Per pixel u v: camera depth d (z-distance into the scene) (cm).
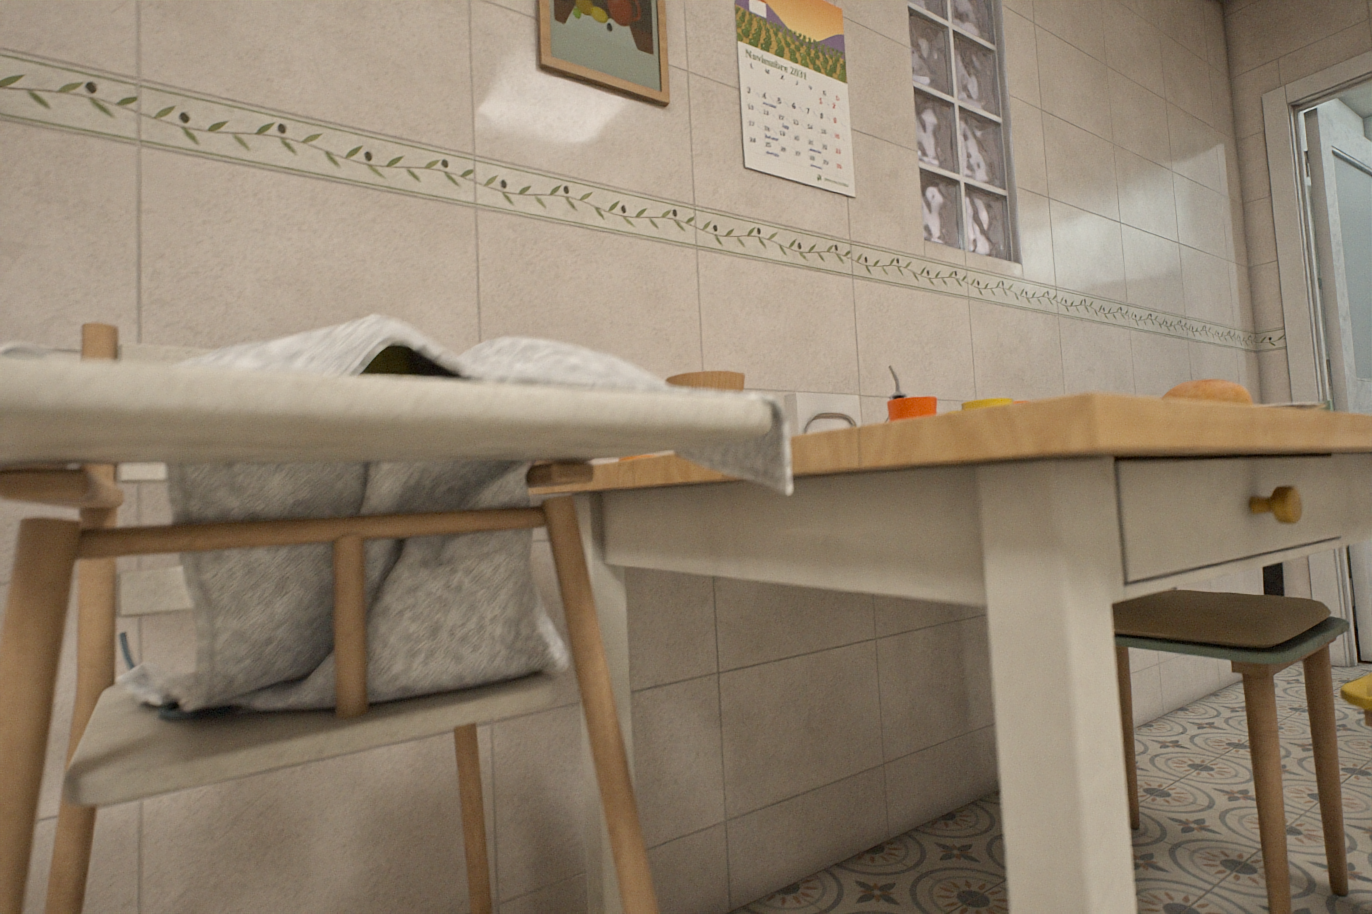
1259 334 268.5
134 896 77.9
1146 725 200.3
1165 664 210.7
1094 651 43.9
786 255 139.0
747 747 124.7
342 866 89.1
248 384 27.8
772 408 46.3
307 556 53.0
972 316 171.2
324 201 93.9
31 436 28.6
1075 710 42.3
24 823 37.9
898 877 128.3
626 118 121.0
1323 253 261.2
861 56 156.1
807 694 133.3
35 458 37.6
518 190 109.1
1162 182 235.1
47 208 78.3
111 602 65.6
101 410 25.2
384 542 55.1
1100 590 44.8
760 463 50.0
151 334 82.6
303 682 53.8
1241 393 74.9
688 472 67.4
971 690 160.0
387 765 92.8
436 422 32.1
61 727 75.7
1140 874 125.5
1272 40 264.6
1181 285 237.1
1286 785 158.0
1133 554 49.5
